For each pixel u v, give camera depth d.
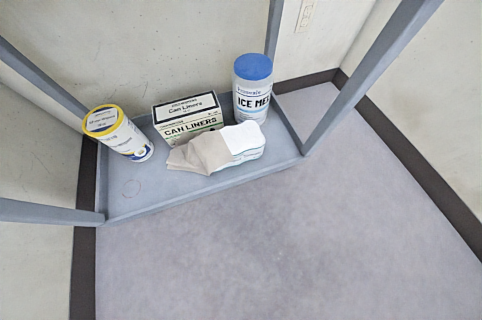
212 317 0.527
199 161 0.592
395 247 0.607
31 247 0.425
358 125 0.868
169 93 0.723
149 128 0.703
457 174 0.579
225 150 0.508
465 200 0.576
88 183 0.691
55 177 0.558
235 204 0.693
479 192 0.533
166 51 0.569
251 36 0.623
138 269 0.591
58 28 0.418
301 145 0.615
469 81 0.481
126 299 0.550
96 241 0.634
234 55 0.669
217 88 0.788
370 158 0.779
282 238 0.632
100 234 0.645
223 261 0.600
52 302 0.427
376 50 0.247
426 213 0.660
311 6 0.588
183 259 0.604
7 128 0.453
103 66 0.540
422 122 0.638
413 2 0.188
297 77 0.898
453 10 0.462
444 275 0.560
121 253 0.615
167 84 0.681
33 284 0.400
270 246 0.620
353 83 0.305
